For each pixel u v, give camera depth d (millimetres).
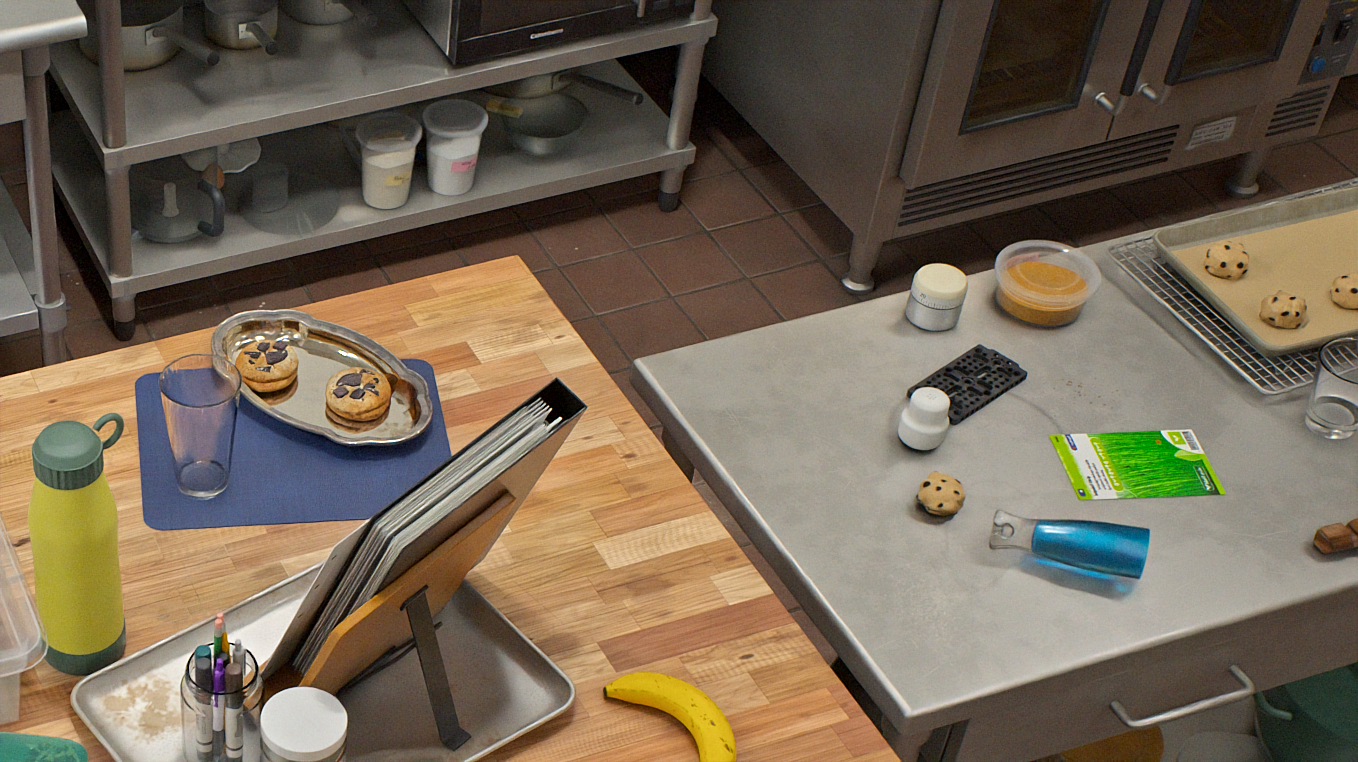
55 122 4329
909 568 2346
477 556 2203
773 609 2296
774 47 4078
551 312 2656
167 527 2411
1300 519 2378
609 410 2527
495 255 4225
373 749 2175
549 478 2449
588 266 4190
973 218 3995
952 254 4179
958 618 2292
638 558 2356
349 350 2602
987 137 3796
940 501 2383
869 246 4024
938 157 3790
